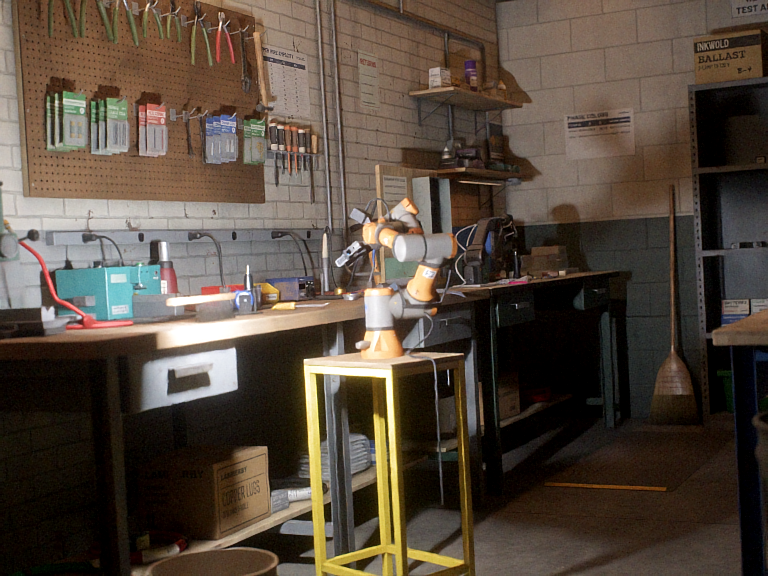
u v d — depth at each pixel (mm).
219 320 3289
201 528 3610
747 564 3061
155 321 3354
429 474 5518
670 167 6758
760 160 6319
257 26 4763
